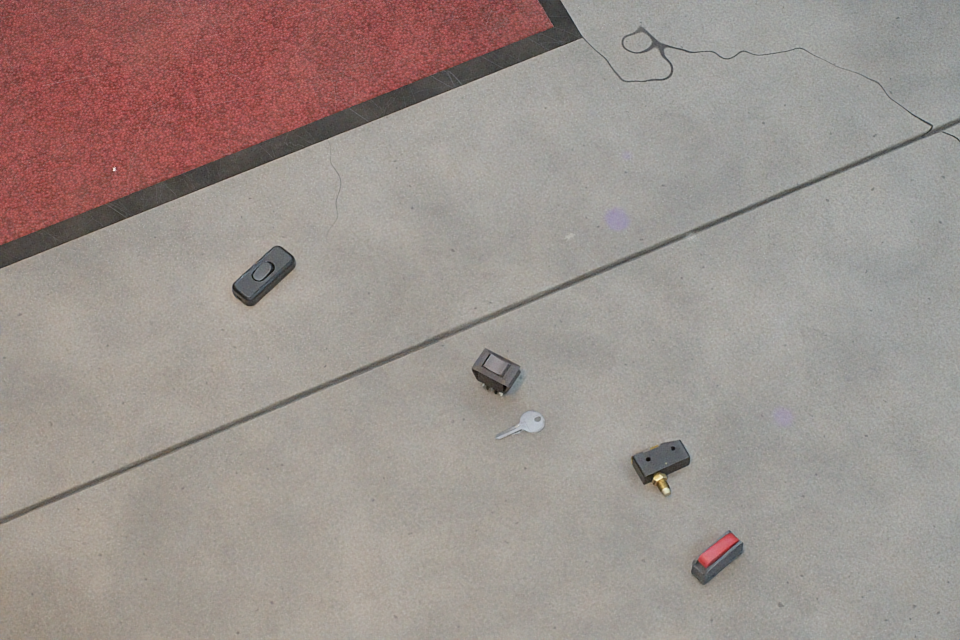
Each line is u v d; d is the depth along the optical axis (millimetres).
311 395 2488
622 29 2692
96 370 2502
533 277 2550
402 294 2542
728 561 2394
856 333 2519
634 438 2465
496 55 2673
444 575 2398
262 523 2424
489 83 2661
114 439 2467
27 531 2421
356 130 2634
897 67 2668
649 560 2404
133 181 2599
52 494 2440
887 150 2627
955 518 2424
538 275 2551
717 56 2676
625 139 2627
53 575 2399
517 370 2461
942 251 2563
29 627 2375
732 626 2373
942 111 2642
